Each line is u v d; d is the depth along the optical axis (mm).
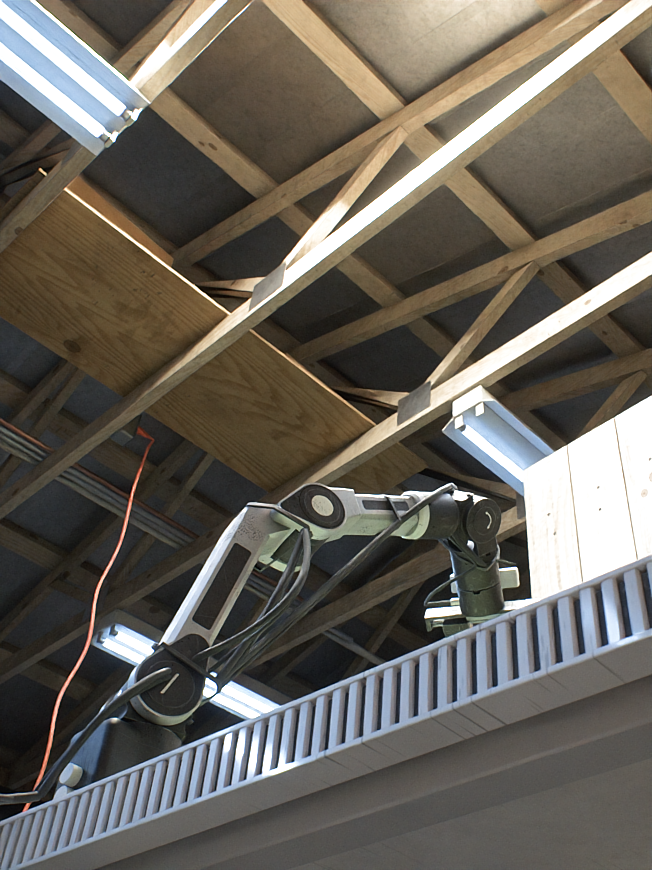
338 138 3070
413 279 3542
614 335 3474
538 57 2658
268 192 3289
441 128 2938
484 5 2565
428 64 2761
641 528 1969
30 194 2594
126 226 2975
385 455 3342
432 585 5117
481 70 2613
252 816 612
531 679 480
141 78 2382
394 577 3776
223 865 613
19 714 5010
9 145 3404
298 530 1066
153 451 4321
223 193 3406
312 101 2972
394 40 2722
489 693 491
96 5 2866
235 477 4487
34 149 3256
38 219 2685
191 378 3100
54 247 2750
